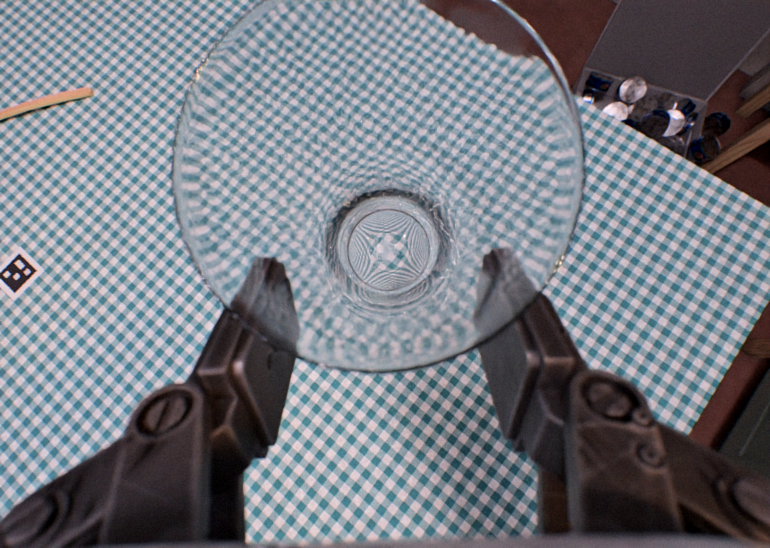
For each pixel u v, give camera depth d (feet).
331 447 1.333
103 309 1.490
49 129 1.689
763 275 1.384
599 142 1.534
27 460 1.378
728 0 3.584
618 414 0.195
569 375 0.235
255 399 0.246
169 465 0.181
